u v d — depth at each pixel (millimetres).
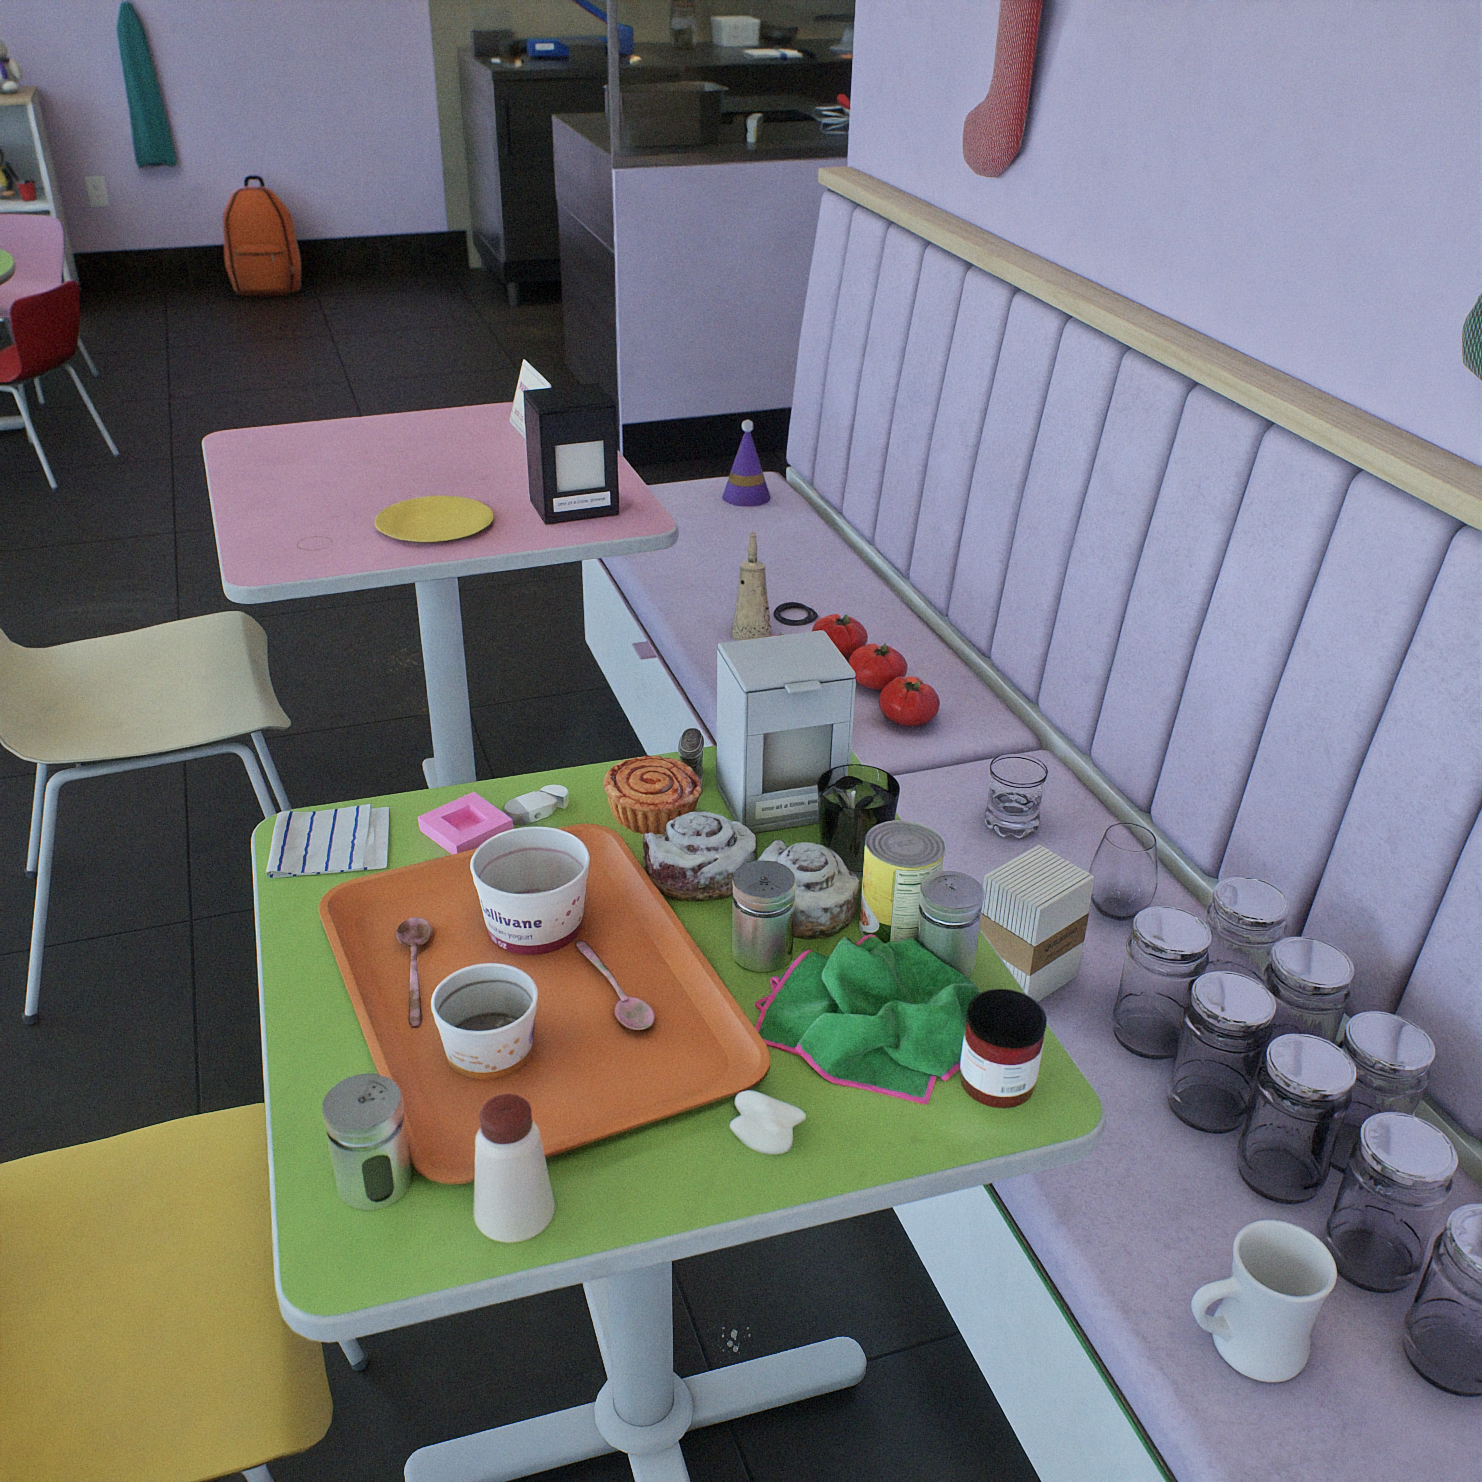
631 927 1433
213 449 2532
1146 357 2044
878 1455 1776
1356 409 1750
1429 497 1573
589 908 1457
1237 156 1894
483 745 3146
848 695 1519
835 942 1424
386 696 3319
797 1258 2021
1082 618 2209
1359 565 1680
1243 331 1937
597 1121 1216
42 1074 2298
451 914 1446
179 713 2367
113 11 5694
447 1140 1196
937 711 2325
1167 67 2001
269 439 2577
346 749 3125
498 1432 1751
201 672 2482
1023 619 2371
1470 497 1521
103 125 5874
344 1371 1862
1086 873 1756
